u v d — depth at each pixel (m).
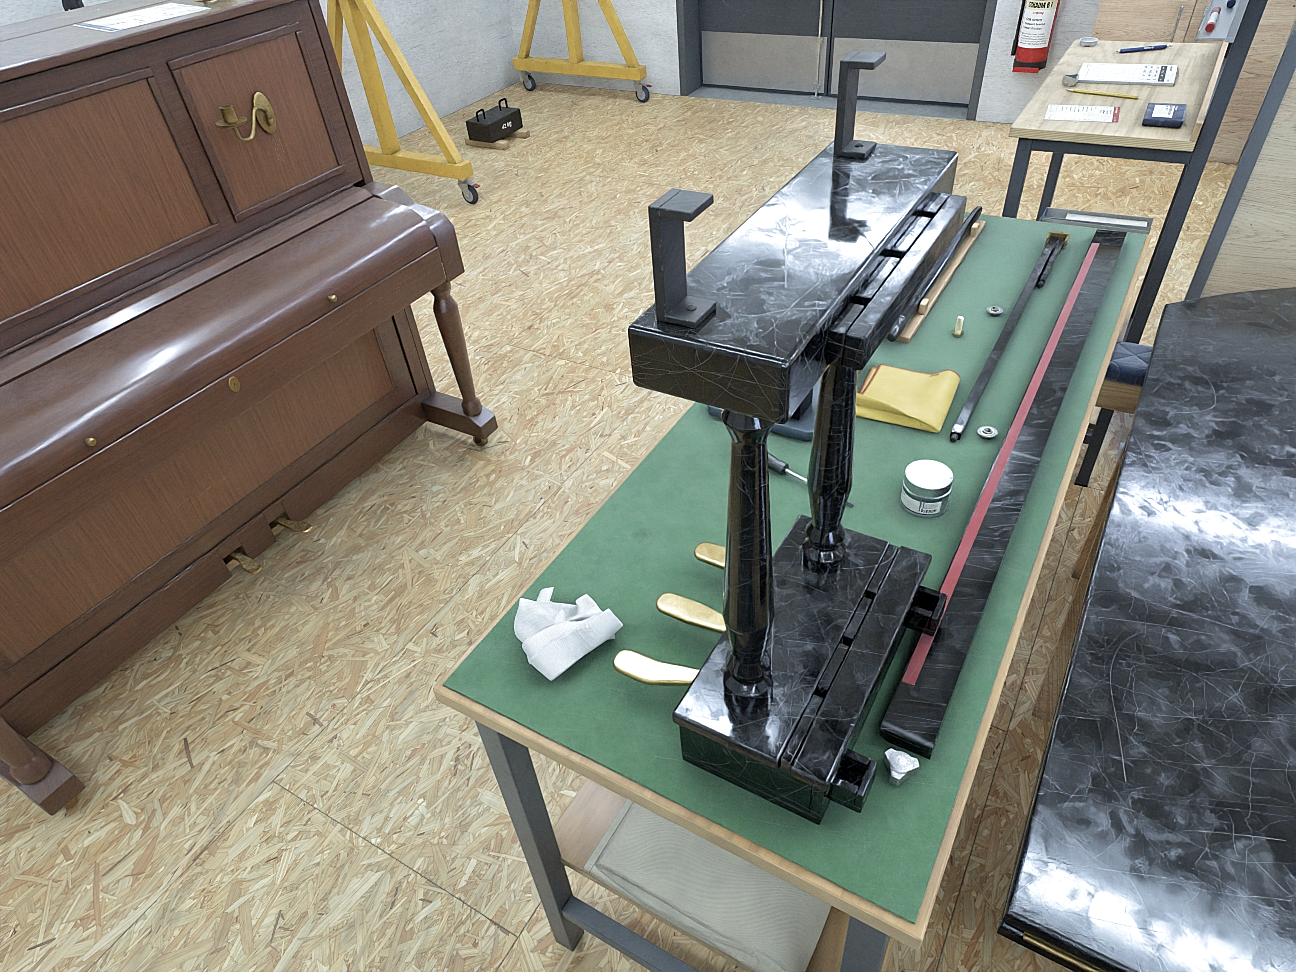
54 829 1.780
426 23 5.086
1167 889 0.761
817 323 0.522
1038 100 1.983
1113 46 2.249
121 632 2.006
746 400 0.522
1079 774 0.848
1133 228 2.393
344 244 1.992
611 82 5.567
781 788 0.836
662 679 0.943
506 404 2.858
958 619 1.002
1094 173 3.926
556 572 1.142
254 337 1.795
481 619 2.126
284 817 1.755
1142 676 0.926
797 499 1.217
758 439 0.631
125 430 1.612
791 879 0.824
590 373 2.966
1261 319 1.494
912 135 4.500
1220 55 2.001
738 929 1.184
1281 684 0.906
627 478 1.283
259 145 1.954
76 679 1.945
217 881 1.664
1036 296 1.600
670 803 0.878
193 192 1.854
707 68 5.354
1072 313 1.505
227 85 1.853
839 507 0.915
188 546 2.099
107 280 1.748
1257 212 1.905
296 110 2.010
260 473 2.218
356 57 4.011
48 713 1.912
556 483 2.515
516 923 1.555
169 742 1.920
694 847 1.280
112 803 1.814
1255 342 1.442
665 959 1.331
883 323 0.555
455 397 2.669
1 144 1.537
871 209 0.642
